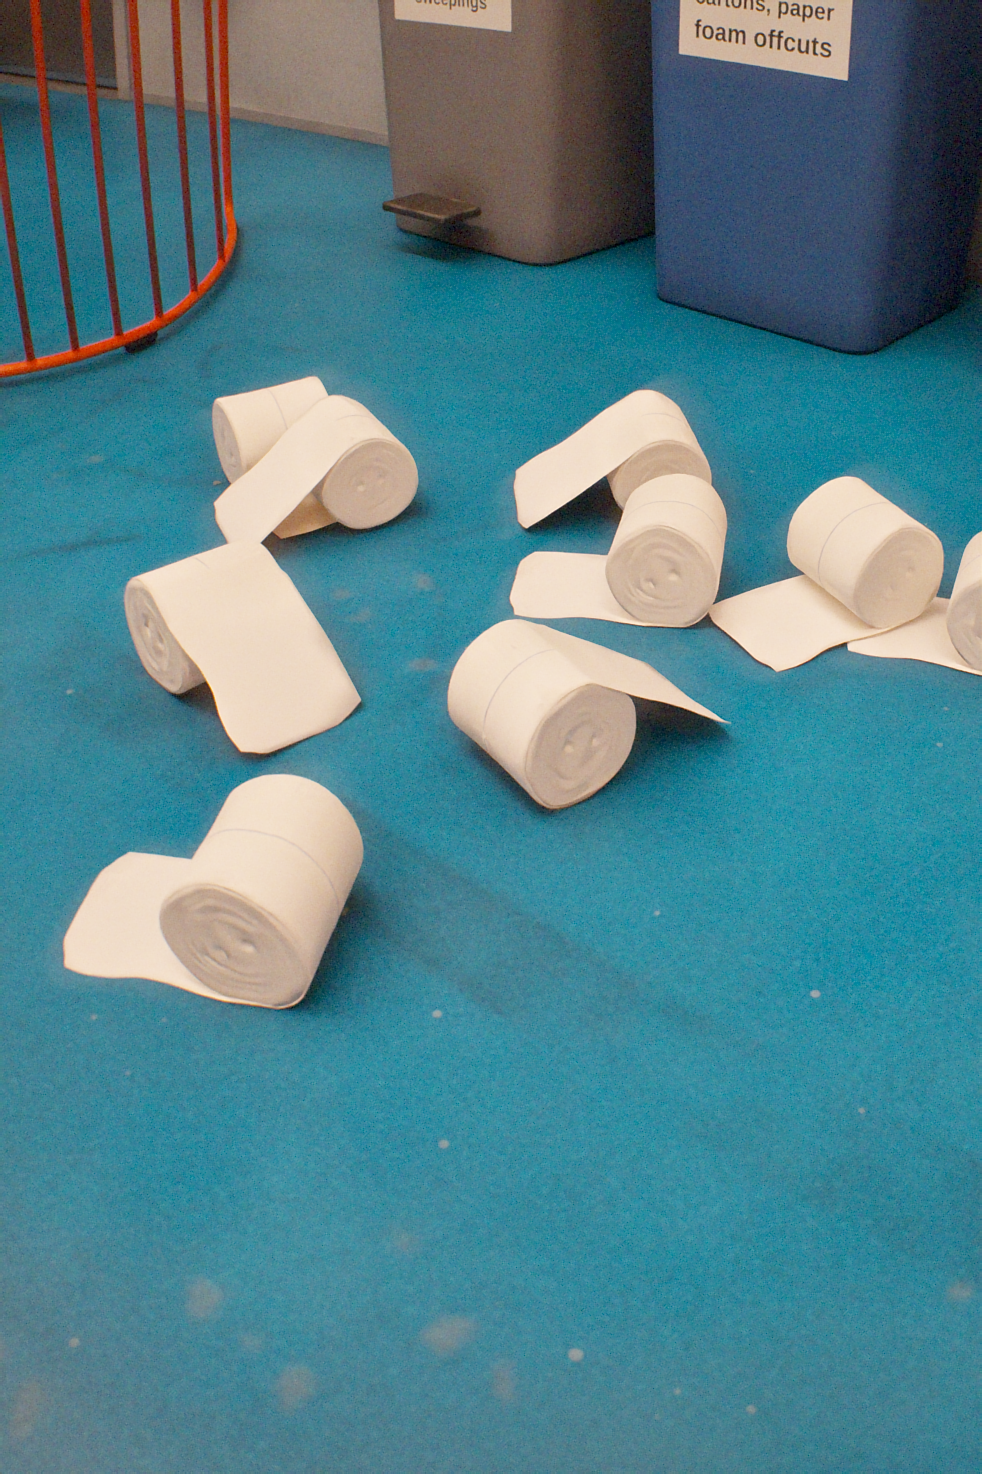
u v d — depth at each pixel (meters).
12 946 0.503
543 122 1.295
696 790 0.640
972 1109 0.472
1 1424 0.319
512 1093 0.469
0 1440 0.315
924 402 1.104
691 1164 0.446
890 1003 0.522
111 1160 0.417
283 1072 0.466
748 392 1.099
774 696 0.715
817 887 0.583
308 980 0.483
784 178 1.151
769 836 0.613
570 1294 0.393
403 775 0.635
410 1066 0.476
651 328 1.226
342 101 1.916
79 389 1.036
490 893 0.567
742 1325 0.386
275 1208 0.411
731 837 0.611
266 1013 0.492
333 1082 0.465
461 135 1.358
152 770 0.619
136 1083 0.451
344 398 0.873
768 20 1.091
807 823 0.622
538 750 0.593
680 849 0.601
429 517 0.873
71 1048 0.461
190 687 0.665
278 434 0.868
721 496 0.925
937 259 1.247
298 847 0.498
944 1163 0.449
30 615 0.732
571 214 1.373
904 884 0.587
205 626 0.651
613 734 0.622
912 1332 0.384
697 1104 0.471
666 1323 0.385
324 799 0.525
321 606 0.766
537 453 0.970
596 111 1.342
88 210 1.546
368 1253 0.399
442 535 0.852
